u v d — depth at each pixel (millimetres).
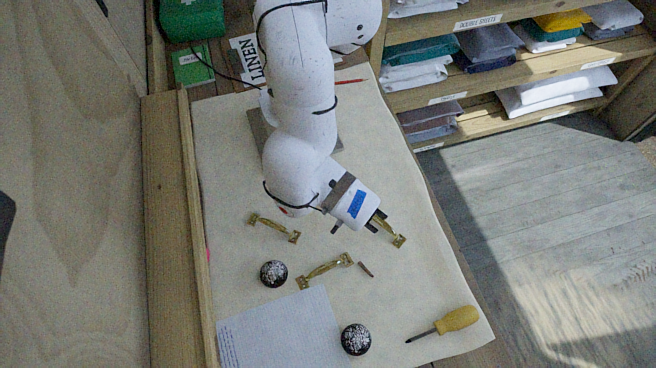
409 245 741
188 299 542
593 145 1923
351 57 1012
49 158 393
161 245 585
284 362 638
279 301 690
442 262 722
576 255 1630
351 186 572
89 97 522
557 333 1471
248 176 828
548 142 1937
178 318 529
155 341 514
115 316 445
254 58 1010
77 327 368
